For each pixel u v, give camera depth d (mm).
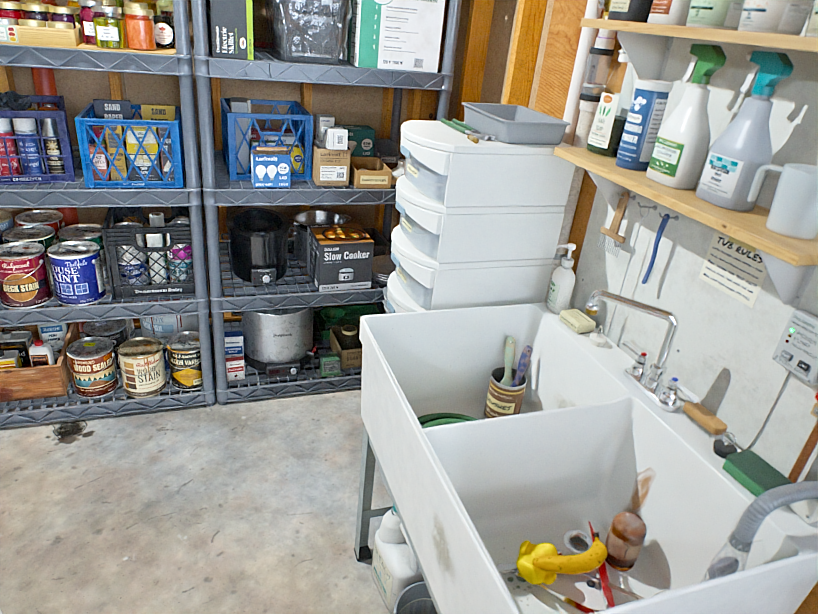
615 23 1250
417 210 1571
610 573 1242
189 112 1921
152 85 2554
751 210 1099
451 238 1564
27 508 1916
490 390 1638
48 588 1675
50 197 1915
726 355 1251
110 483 2045
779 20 965
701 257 1297
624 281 1542
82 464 2112
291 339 2547
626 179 1250
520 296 1731
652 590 1212
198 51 1848
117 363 2497
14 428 2243
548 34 1816
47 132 1917
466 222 1555
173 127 1959
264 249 2321
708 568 1052
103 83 2492
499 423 1207
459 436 1185
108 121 1893
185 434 2304
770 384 1157
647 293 1464
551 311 1636
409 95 2909
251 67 1924
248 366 2639
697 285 1313
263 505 2022
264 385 2516
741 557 985
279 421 2428
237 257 2372
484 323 1643
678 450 1181
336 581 1784
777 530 982
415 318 1562
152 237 2149
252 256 2330
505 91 2114
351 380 2652
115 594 1678
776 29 971
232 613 1661
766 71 1022
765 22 975
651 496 1253
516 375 1642
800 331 1061
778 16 963
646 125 1282
